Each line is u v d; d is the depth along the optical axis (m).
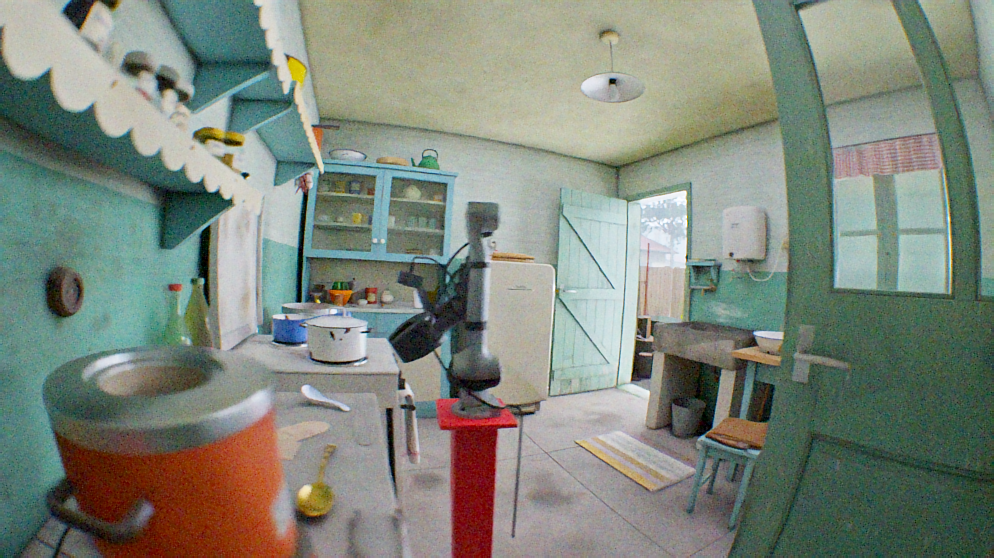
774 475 0.600
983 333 0.230
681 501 1.542
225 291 0.909
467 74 2.047
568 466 1.996
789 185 0.632
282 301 1.934
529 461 2.055
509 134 3.068
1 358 0.107
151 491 0.119
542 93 2.264
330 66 1.853
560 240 3.289
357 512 0.392
